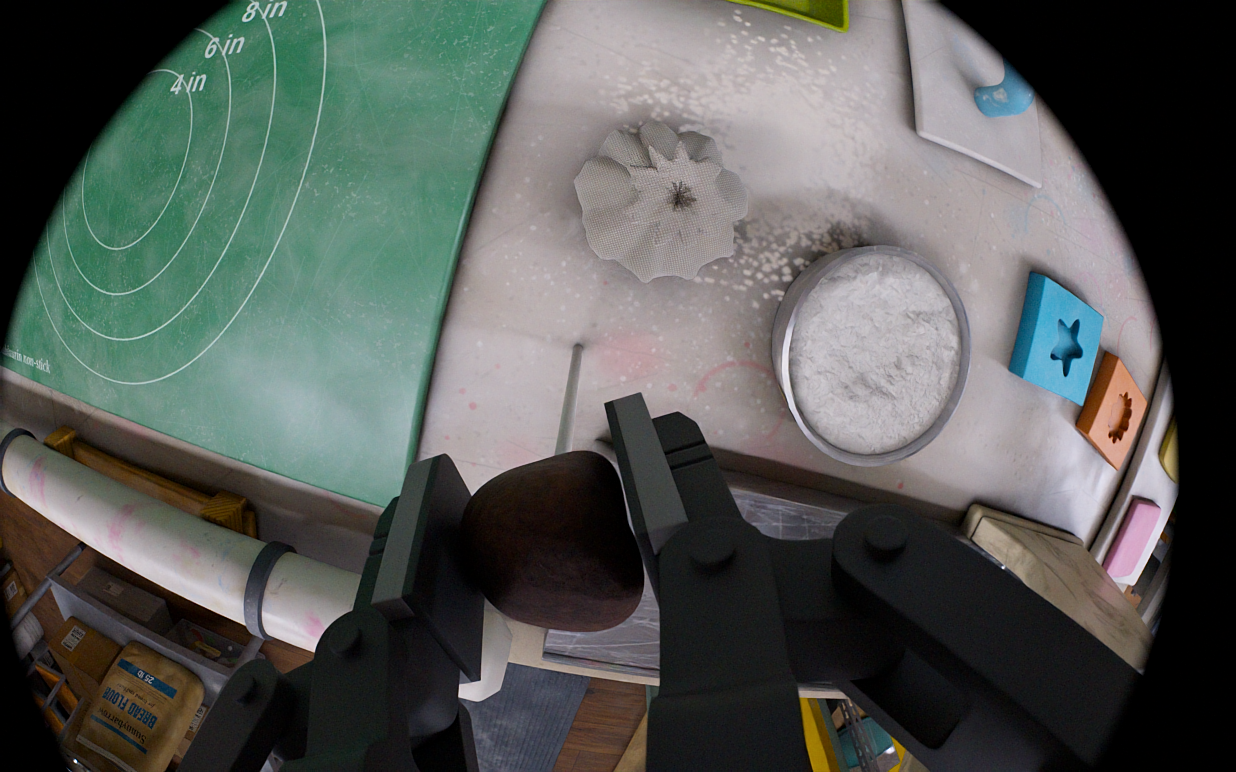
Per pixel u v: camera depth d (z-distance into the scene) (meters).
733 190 0.152
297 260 0.185
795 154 0.170
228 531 0.225
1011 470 0.230
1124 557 0.236
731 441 0.229
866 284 0.171
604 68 0.159
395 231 0.181
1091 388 0.203
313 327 0.198
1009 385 0.208
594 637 0.261
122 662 1.130
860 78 0.150
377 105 0.157
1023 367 0.191
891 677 0.056
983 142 0.148
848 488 0.238
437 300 0.194
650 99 0.164
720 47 0.151
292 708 0.061
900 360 0.187
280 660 1.589
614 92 0.164
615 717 1.624
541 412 0.225
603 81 0.162
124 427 0.231
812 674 0.059
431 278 0.190
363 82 0.151
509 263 0.197
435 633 0.073
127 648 1.189
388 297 0.193
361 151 0.165
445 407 0.225
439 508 0.088
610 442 0.231
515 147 0.175
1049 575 0.183
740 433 0.227
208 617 1.526
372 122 0.160
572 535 0.079
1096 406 0.197
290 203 0.173
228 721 0.055
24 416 0.226
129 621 1.239
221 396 0.212
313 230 0.180
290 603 0.210
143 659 1.184
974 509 0.234
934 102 0.144
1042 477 0.231
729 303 0.202
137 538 0.200
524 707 1.606
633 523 0.067
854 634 0.052
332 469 0.229
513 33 0.144
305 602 0.212
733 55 0.153
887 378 0.191
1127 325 0.180
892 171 0.169
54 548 1.470
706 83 0.160
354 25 0.137
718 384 0.217
